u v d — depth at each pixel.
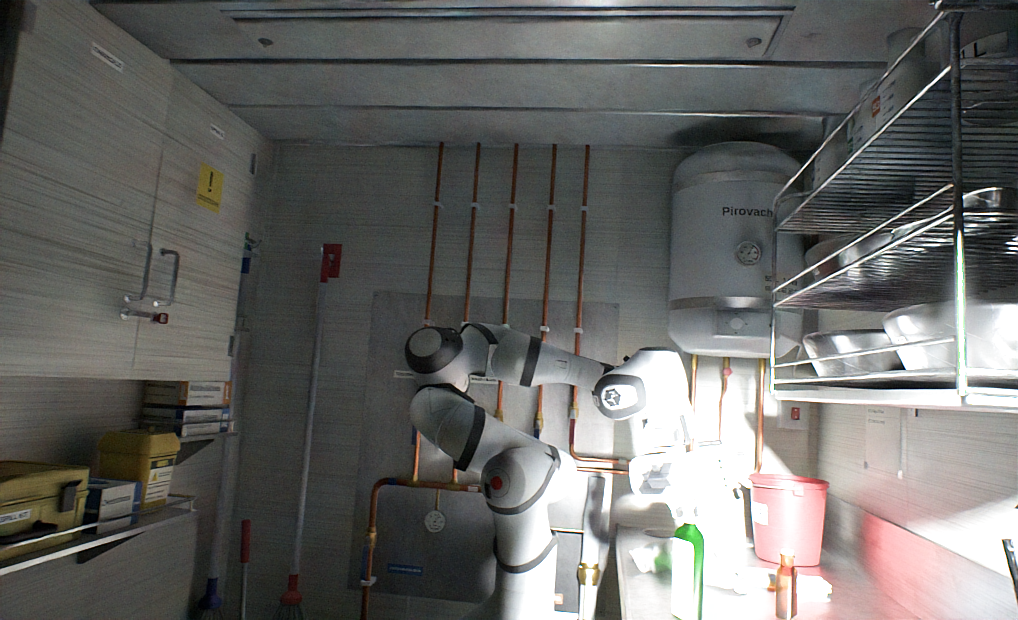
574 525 2.238
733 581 1.614
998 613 1.147
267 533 2.361
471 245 2.351
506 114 2.134
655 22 1.508
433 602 2.263
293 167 2.535
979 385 1.090
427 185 2.462
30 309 1.150
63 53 1.193
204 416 1.954
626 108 2.029
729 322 1.863
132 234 1.389
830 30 1.529
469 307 2.379
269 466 2.392
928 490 1.435
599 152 2.402
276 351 2.446
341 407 2.390
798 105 1.926
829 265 1.313
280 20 1.617
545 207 2.398
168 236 1.504
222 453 2.217
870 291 1.317
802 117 2.005
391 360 2.387
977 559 1.241
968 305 0.836
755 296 1.888
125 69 1.345
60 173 1.199
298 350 2.437
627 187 2.373
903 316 0.927
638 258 2.335
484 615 1.252
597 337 2.312
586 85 1.893
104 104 1.294
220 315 1.724
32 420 1.525
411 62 1.836
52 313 1.196
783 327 1.896
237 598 2.343
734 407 2.231
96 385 1.714
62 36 1.189
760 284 1.892
